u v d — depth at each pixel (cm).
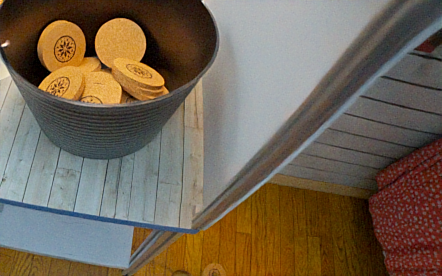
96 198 56.7
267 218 137.9
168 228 55.5
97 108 39.2
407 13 14.4
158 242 69.2
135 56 64.2
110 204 56.2
